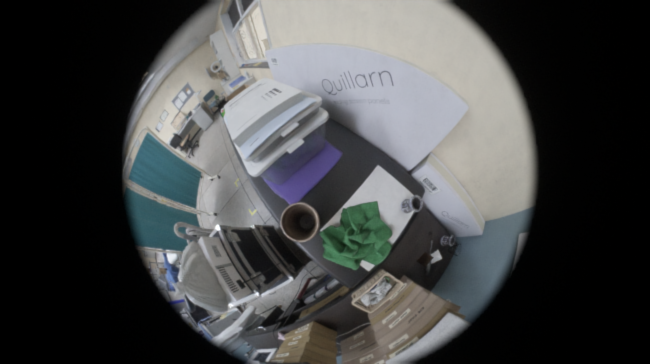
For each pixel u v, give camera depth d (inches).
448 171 13.93
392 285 12.62
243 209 49.92
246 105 10.64
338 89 17.93
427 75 6.76
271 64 22.94
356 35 9.67
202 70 44.76
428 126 11.13
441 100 7.48
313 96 12.38
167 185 17.98
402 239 16.79
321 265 13.12
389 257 15.74
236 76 56.31
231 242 18.05
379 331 4.56
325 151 19.47
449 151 12.85
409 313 4.95
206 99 72.31
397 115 13.92
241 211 49.49
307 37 13.80
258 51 33.36
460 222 12.95
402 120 13.85
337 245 13.28
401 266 14.59
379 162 18.73
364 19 6.47
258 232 30.46
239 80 47.67
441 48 3.95
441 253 13.76
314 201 16.84
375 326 5.94
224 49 29.96
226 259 13.66
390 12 3.70
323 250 14.00
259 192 17.73
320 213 16.12
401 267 14.50
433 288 10.33
